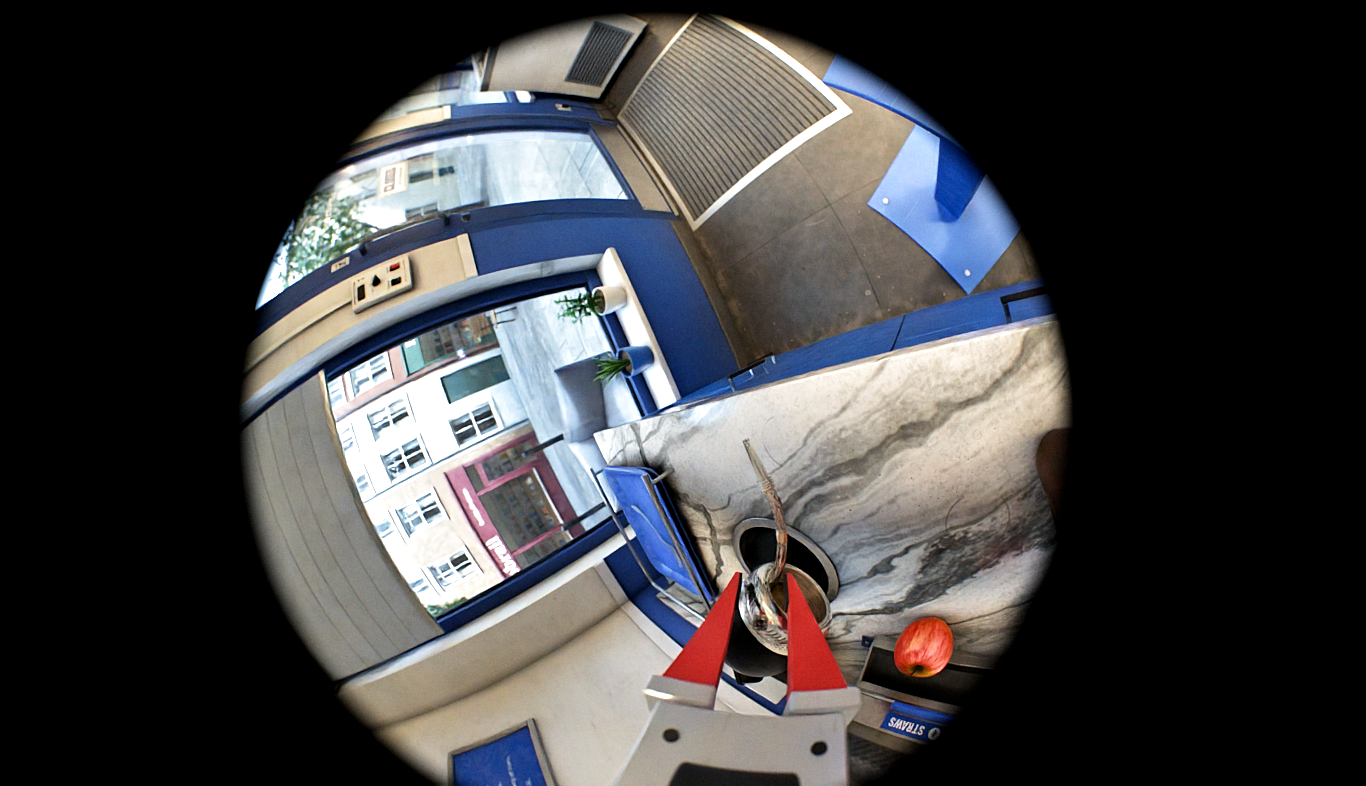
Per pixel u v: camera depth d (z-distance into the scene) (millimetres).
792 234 811
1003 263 254
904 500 174
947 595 140
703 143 808
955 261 393
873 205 516
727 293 1184
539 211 783
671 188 1079
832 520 248
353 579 403
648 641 621
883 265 612
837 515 240
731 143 729
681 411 384
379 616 424
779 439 269
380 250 472
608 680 515
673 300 1058
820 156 540
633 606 778
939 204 335
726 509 395
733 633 160
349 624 344
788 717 56
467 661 516
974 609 109
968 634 110
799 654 94
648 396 1066
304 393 365
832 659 84
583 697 470
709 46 390
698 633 125
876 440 183
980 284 357
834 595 273
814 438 234
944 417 128
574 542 879
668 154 962
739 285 1114
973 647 100
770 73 386
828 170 557
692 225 1124
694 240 1165
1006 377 77
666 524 450
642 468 523
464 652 520
